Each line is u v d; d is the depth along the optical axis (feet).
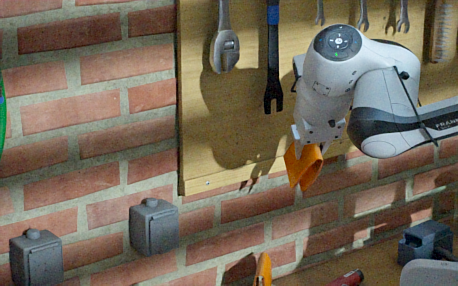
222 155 6.120
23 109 5.304
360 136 4.884
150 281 6.127
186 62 5.781
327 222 6.925
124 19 5.549
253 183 6.423
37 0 5.191
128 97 5.694
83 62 5.451
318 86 5.039
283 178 6.575
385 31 6.689
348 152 6.754
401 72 4.937
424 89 7.070
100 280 5.889
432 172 7.463
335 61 4.865
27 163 5.408
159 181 5.978
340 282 6.458
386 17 6.661
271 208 6.571
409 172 7.310
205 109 5.951
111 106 5.627
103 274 5.891
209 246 6.330
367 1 6.519
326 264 6.945
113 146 5.709
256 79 6.127
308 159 5.816
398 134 4.821
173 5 5.714
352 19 6.480
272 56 6.016
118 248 5.915
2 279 5.498
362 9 6.355
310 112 5.270
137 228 5.841
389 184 7.221
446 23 6.820
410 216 7.433
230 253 6.470
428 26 6.928
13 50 5.197
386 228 7.303
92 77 5.508
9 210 5.407
